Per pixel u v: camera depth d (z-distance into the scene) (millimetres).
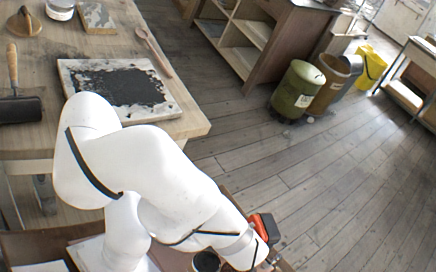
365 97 3463
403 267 1262
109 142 267
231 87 2448
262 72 2380
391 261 1303
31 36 645
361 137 2595
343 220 1562
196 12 2963
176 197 288
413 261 1321
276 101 2313
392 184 2082
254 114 2256
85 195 237
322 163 2039
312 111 2567
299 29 2459
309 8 2283
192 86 2210
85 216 778
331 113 2751
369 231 1523
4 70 507
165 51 2447
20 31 625
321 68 2513
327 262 1215
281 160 1901
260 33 2518
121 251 323
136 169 253
